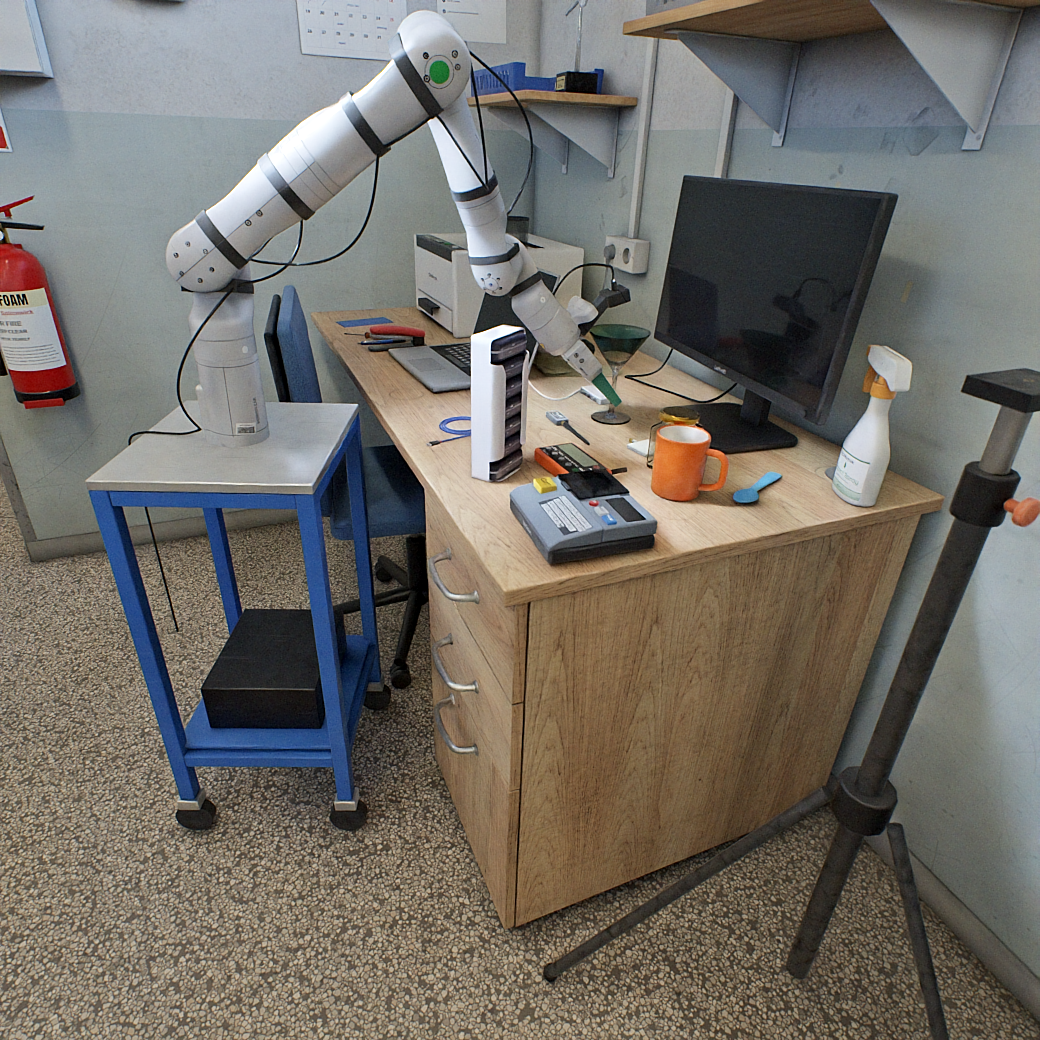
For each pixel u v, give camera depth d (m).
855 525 1.019
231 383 1.059
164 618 1.938
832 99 1.174
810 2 0.897
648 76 1.598
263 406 1.121
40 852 1.298
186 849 1.312
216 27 1.764
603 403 1.413
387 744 1.556
